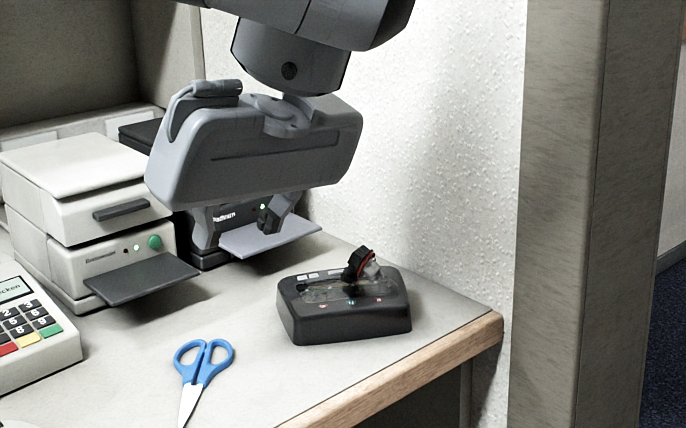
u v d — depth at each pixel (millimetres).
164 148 560
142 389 703
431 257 878
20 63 1167
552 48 678
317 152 662
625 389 830
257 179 621
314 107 636
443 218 848
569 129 684
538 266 747
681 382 2018
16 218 904
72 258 801
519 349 791
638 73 695
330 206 1002
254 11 466
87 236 808
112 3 1239
